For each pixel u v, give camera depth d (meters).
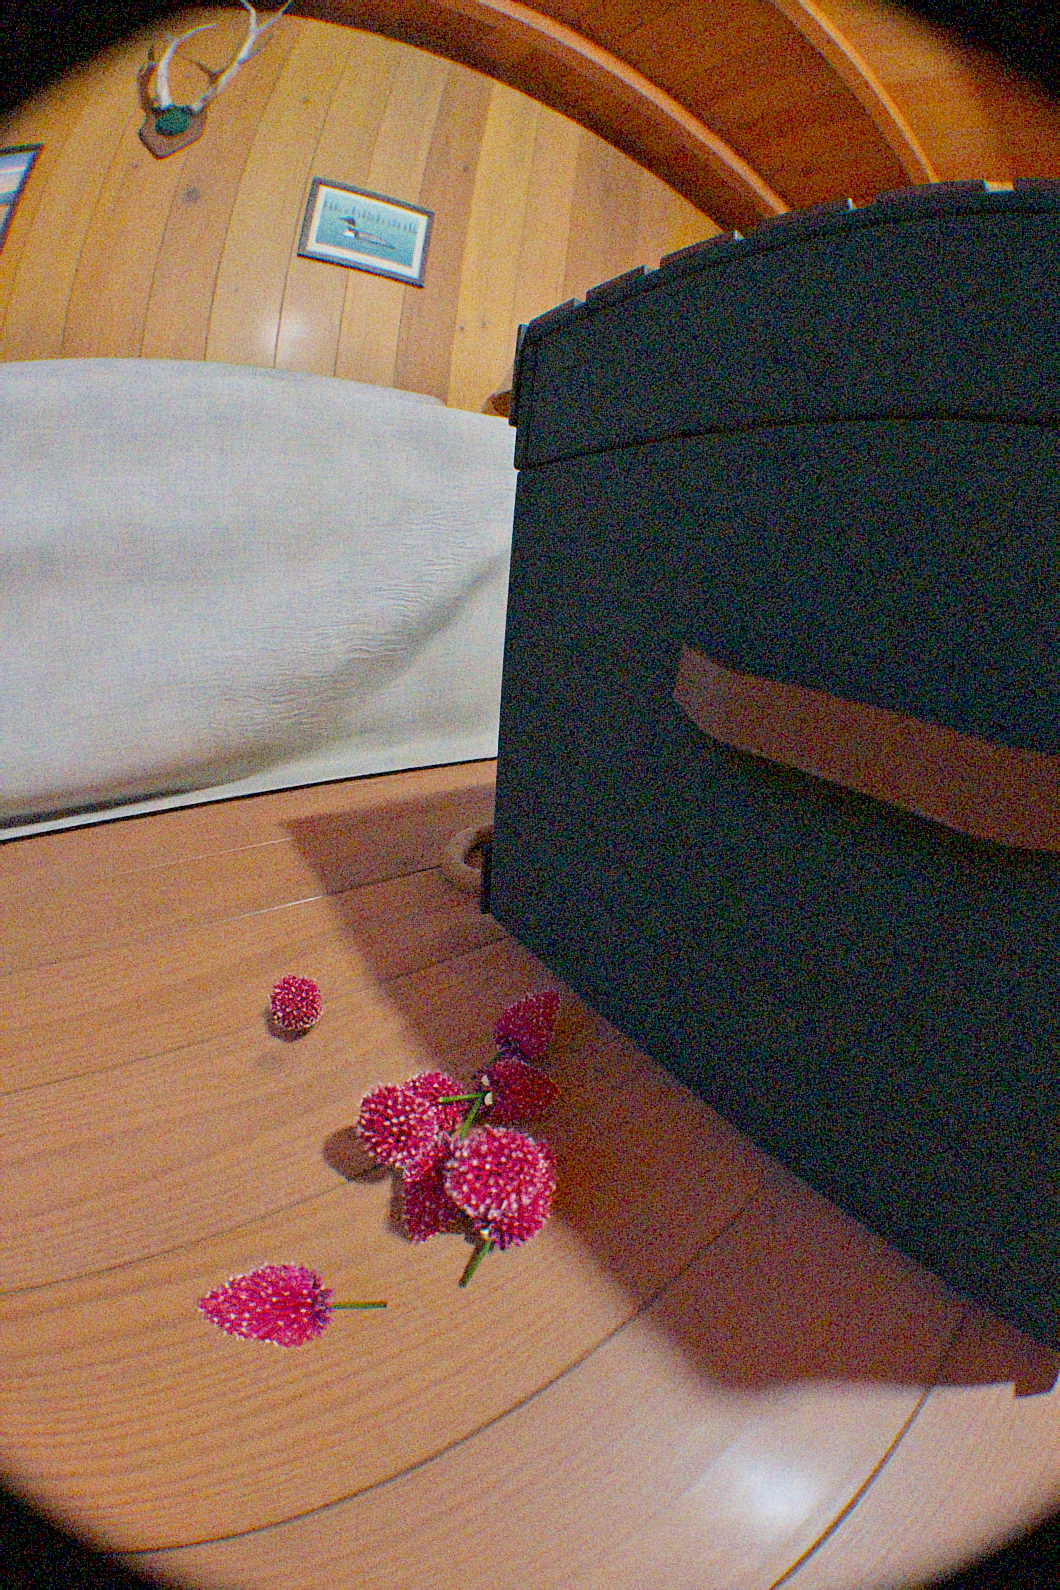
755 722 0.167
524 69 0.765
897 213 0.092
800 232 0.122
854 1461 0.086
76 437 0.378
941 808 0.122
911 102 0.519
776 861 0.204
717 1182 0.229
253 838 0.534
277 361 1.020
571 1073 0.299
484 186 1.034
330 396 0.552
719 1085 0.247
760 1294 0.169
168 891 0.418
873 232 0.102
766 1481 0.087
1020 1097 0.128
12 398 0.306
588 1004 0.358
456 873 0.479
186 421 0.451
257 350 0.975
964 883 0.144
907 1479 0.070
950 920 0.149
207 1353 0.118
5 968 0.280
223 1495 0.063
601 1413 0.122
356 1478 0.087
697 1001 0.252
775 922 0.209
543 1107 0.257
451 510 0.701
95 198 0.477
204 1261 0.156
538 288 1.329
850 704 0.139
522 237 1.201
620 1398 0.129
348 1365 0.131
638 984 0.287
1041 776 0.102
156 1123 0.215
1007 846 0.131
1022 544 0.110
